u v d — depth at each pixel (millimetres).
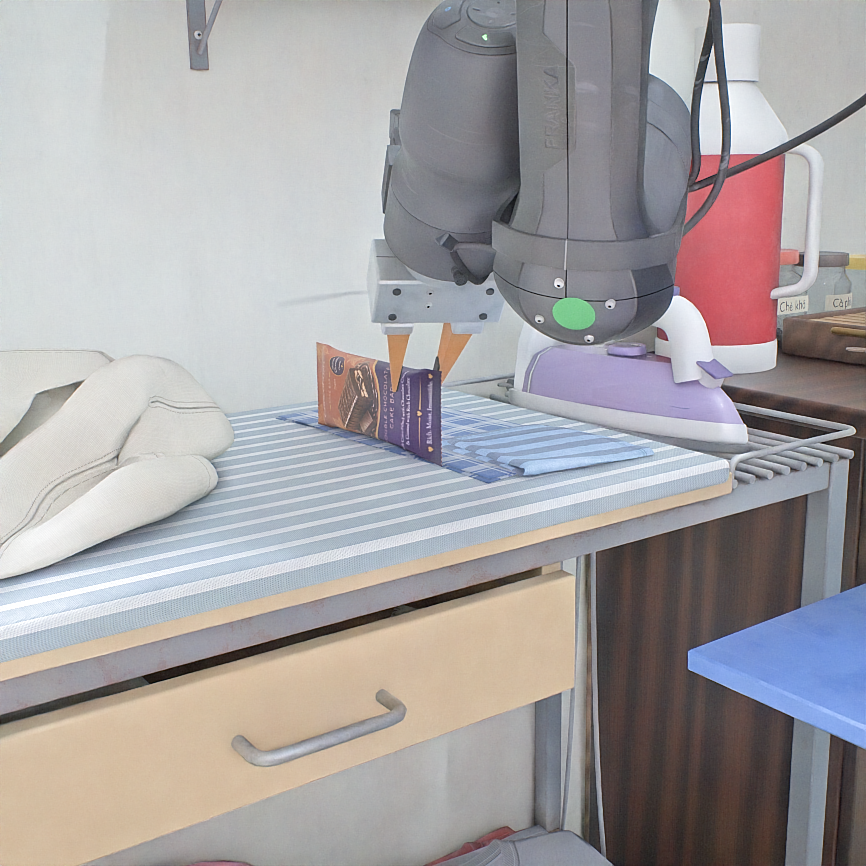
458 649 762
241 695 670
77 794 620
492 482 840
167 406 816
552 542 821
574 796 1526
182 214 1062
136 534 731
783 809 1228
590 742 1493
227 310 1106
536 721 1431
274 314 1136
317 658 697
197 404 850
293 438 991
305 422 1043
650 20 507
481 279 739
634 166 543
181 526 746
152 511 715
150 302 1059
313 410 1096
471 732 1395
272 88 1092
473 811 1421
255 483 848
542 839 1322
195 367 1097
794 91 1530
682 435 1027
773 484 959
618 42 501
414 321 796
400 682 738
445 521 748
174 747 650
